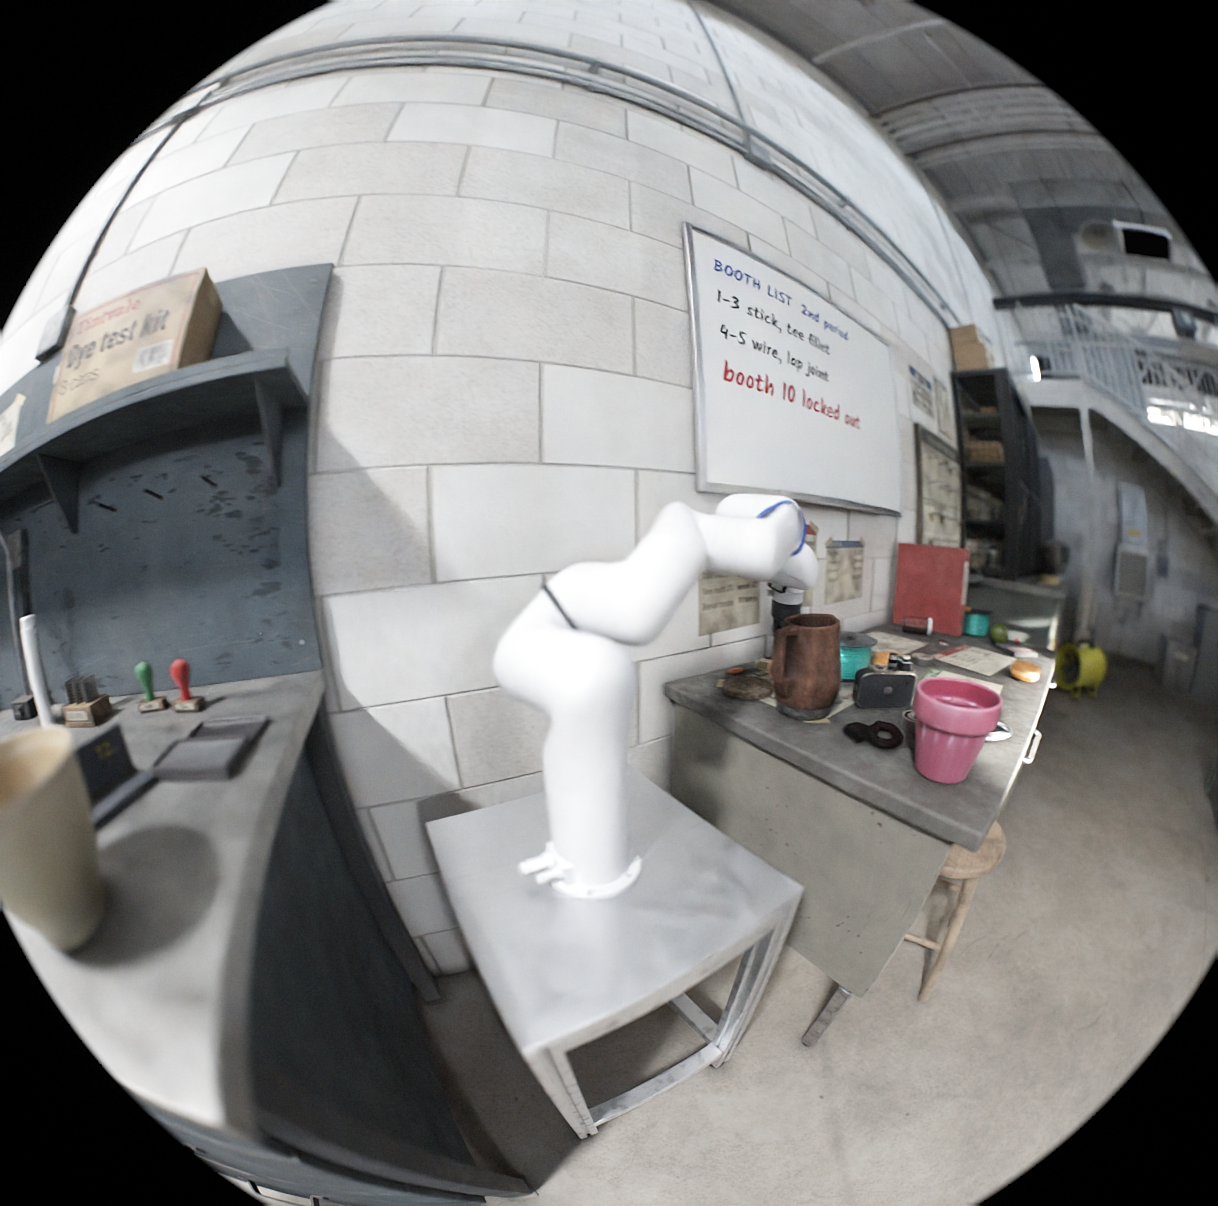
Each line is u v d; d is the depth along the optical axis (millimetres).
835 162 1027
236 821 210
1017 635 1621
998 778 434
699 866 490
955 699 521
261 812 231
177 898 116
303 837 416
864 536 1303
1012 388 1525
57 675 249
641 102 570
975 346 1506
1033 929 605
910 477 1460
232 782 255
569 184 604
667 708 980
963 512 1835
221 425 415
